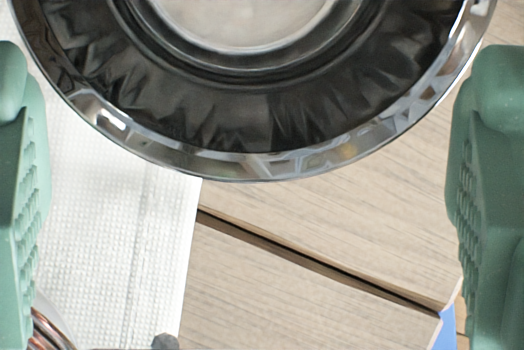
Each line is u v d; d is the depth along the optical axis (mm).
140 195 323
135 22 262
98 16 248
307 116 239
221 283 328
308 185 325
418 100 221
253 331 330
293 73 263
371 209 327
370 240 328
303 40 313
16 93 198
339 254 328
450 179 212
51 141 321
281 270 328
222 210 326
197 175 220
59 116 321
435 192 326
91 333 327
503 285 183
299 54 312
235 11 313
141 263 325
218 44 314
